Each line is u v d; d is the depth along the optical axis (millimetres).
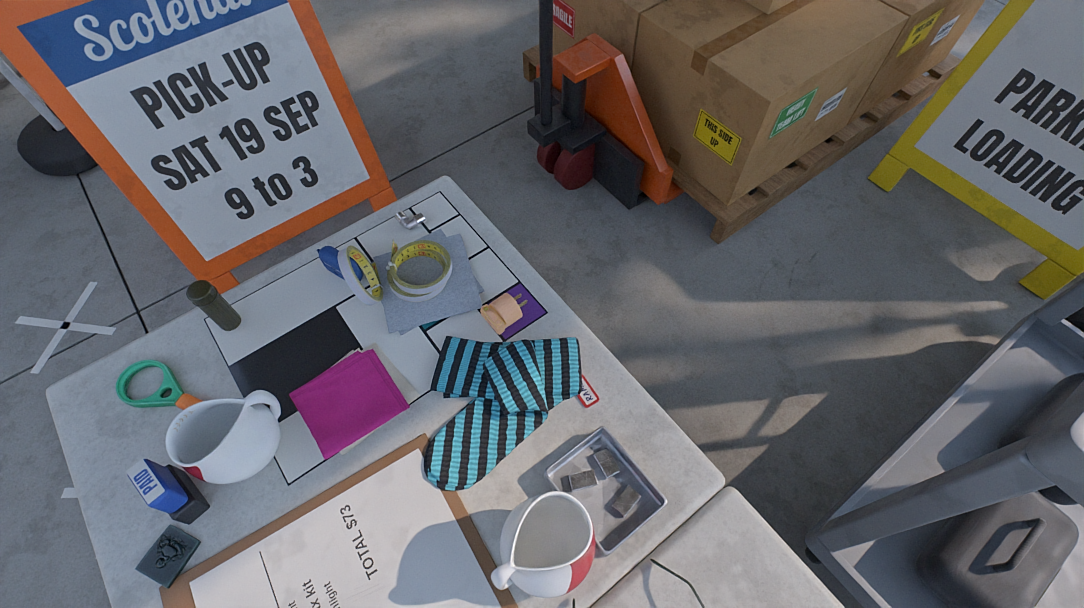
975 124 1583
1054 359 1335
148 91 1258
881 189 1839
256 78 1369
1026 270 1667
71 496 1356
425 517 616
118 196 1860
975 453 1221
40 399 1488
